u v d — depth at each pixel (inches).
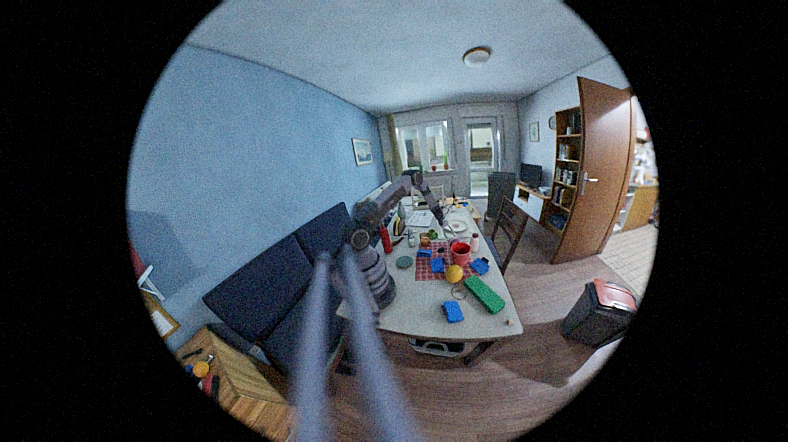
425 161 130.94
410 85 65.68
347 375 20.73
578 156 36.98
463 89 70.81
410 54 37.99
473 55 33.75
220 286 15.03
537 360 13.23
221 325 12.88
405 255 31.52
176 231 9.49
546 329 18.89
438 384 17.60
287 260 33.28
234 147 22.13
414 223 45.51
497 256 35.72
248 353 15.21
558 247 34.98
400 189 21.03
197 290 11.01
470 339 11.75
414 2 14.75
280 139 36.00
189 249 11.63
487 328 12.28
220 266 17.65
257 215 29.41
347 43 27.74
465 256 23.18
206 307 11.50
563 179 45.77
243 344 15.39
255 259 24.90
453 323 14.58
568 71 22.83
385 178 137.98
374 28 23.37
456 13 16.94
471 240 27.39
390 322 16.62
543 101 51.06
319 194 54.86
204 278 13.33
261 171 30.67
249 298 19.87
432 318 16.13
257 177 29.53
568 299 21.94
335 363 20.71
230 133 20.36
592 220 25.11
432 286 21.81
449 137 112.58
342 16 16.95
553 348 13.26
